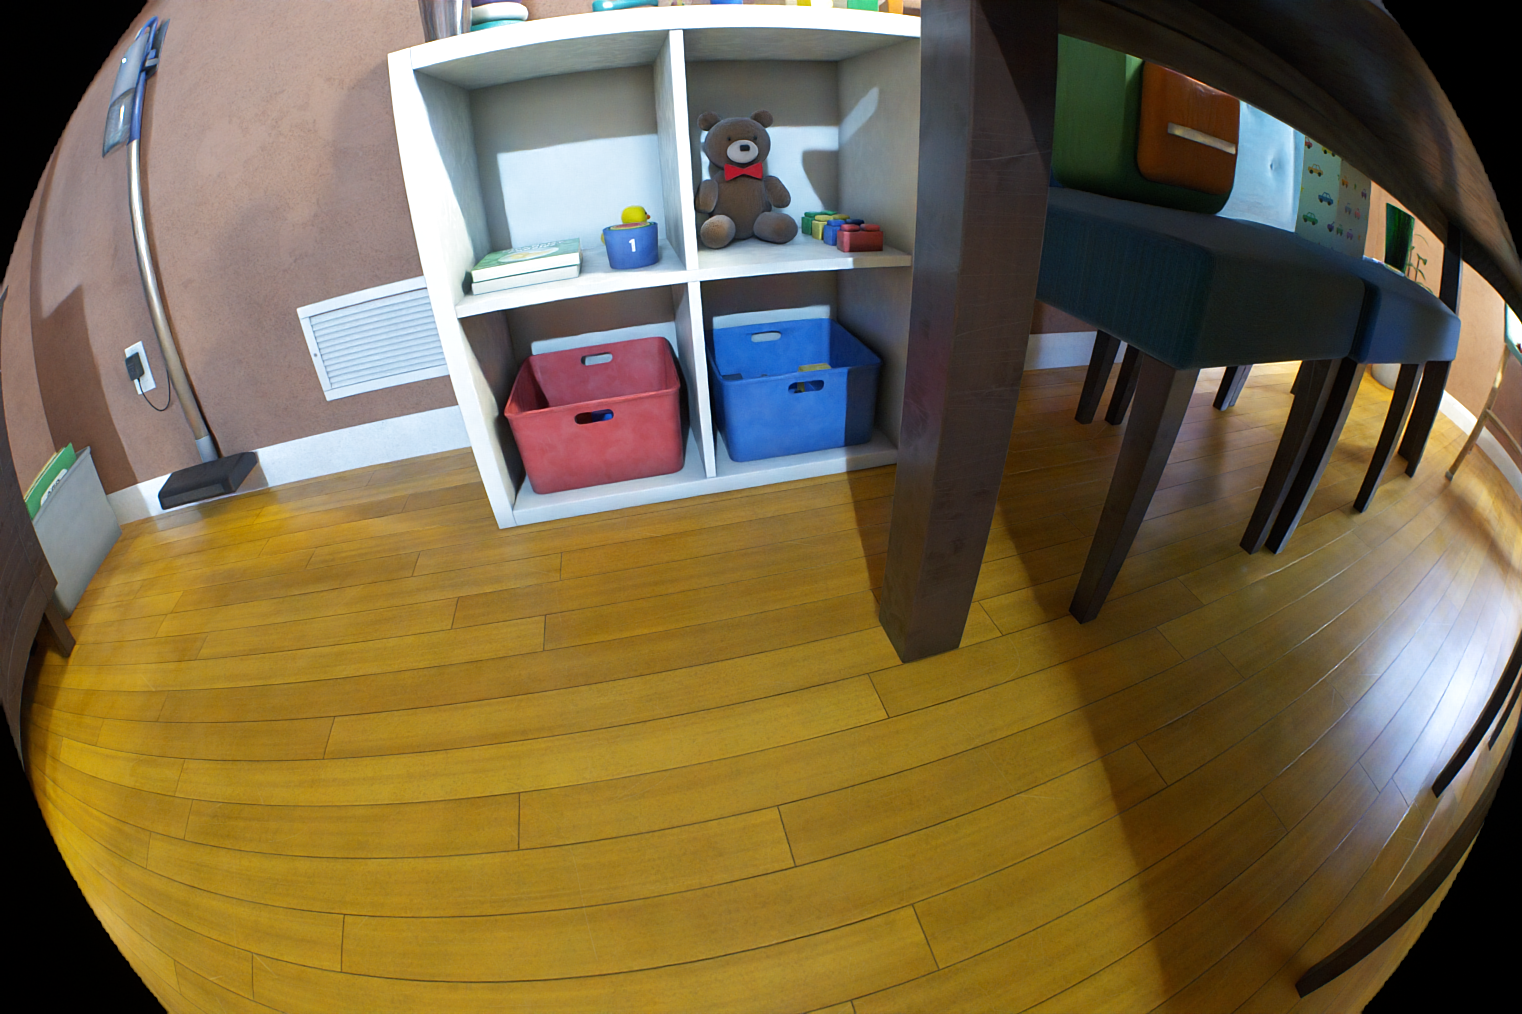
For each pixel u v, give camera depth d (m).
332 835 0.435
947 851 0.446
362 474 1.036
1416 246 1.186
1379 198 1.302
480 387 0.767
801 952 0.381
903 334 0.871
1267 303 0.430
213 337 0.825
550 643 0.671
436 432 1.072
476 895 0.410
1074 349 1.342
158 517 0.931
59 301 0.561
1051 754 0.516
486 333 0.829
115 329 0.704
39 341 0.555
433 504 0.934
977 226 0.371
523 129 0.813
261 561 0.802
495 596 0.741
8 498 0.334
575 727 0.571
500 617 0.708
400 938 0.361
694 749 0.550
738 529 0.851
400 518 0.901
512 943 0.377
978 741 0.540
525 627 0.693
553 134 0.832
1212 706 0.530
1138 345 0.491
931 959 0.366
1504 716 0.217
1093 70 0.506
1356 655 0.536
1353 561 0.690
